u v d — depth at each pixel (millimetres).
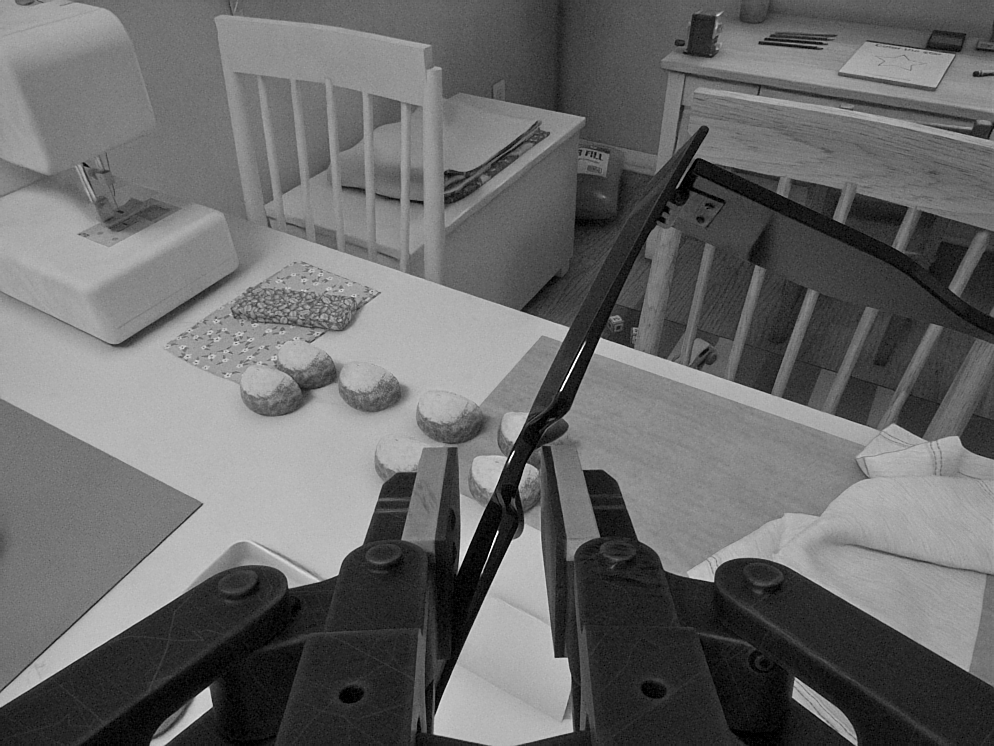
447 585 109
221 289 753
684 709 66
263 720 92
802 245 153
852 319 1907
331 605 89
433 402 568
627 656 73
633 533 114
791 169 778
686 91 1806
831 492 531
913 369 794
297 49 1026
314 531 515
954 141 673
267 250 811
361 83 1007
